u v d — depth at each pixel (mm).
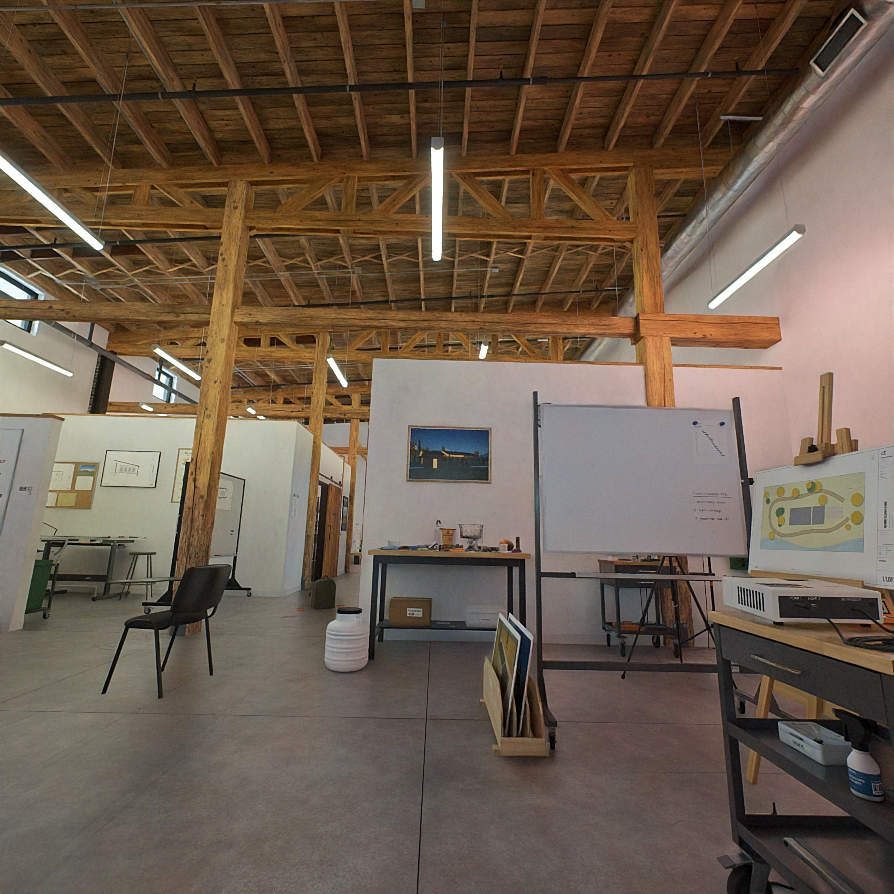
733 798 1357
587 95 5382
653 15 4580
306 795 1831
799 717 2799
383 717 2642
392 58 4840
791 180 5244
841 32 3706
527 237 5761
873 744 1325
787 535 2055
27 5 4183
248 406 9228
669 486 2835
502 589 4775
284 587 7831
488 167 5806
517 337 9997
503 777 2007
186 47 4612
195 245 7586
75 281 7881
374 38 4635
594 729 2545
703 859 1514
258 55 4727
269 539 7853
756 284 5782
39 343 8123
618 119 5546
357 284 8689
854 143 4447
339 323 5373
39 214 5565
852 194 4454
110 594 7009
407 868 1440
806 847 1186
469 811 1750
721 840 1614
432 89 5197
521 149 5953
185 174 5711
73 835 1557
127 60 4402
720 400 5233
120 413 10236
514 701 2256
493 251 7834
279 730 2433
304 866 1438
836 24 3760
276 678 3311
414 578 4783
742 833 1314
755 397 5248
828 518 1857
